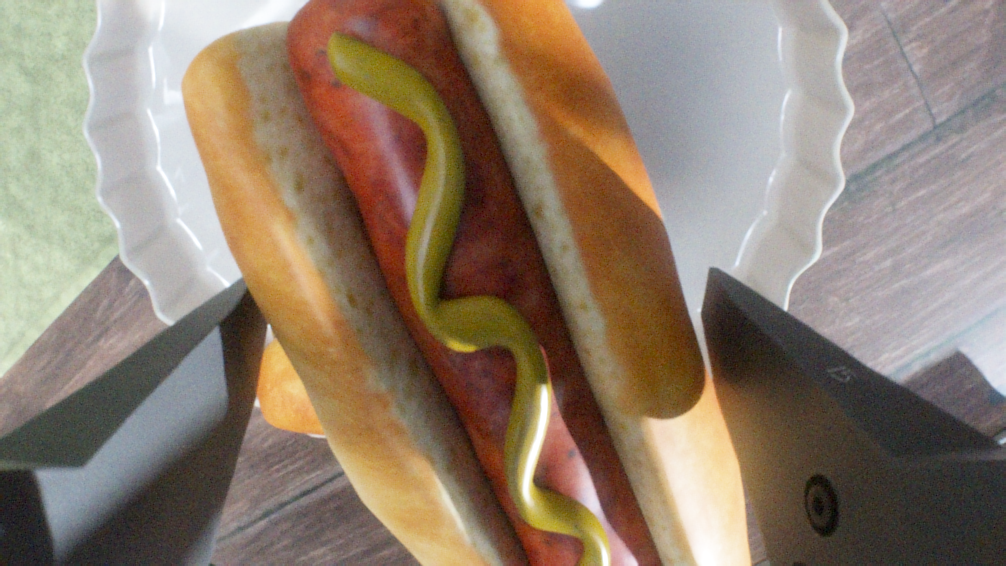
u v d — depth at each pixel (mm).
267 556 426
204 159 95
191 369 97
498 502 125
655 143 295
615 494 120
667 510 117
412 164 94
